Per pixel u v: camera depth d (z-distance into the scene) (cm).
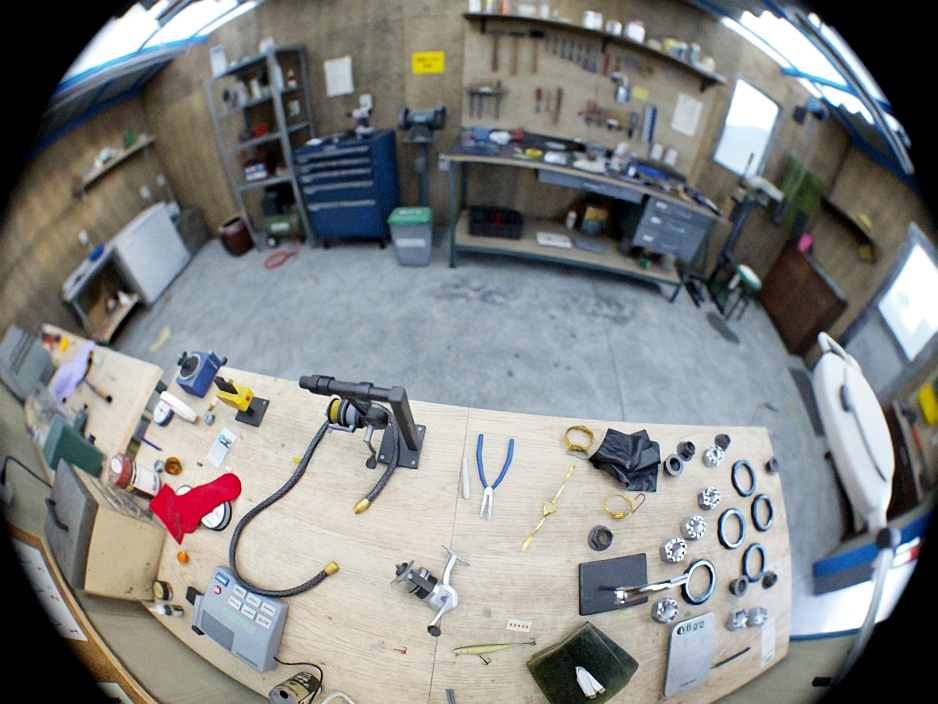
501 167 199.9
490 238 200.0
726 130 126.0
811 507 91.2
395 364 156.9
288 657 27.0
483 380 152.8
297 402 58.8
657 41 90.9
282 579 36.4
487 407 143.3
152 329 169.2
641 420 139.8
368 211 194.0
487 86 146.0
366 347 163.3
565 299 194.9
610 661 27.1
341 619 33.8
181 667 13.7
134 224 141.3
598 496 49.1
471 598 38.2
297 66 127.2
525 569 41.3
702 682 19.8
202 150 170.0
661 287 214.8
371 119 172.3
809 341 158.7
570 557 42.3
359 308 182.7
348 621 33.8
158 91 94.6
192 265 228.6
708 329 187.6
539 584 39.6
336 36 112.1
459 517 46.9
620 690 24.6
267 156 170.6
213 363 56.4
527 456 54.2
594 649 29.0
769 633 21.7
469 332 172.6
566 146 176.0
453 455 54.0
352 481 49.6
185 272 221.2
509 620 35.7
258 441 52.3
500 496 49.4
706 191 171.7
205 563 34.1
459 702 25.7
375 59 131.9
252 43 98.2
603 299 197.8
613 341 173.3
